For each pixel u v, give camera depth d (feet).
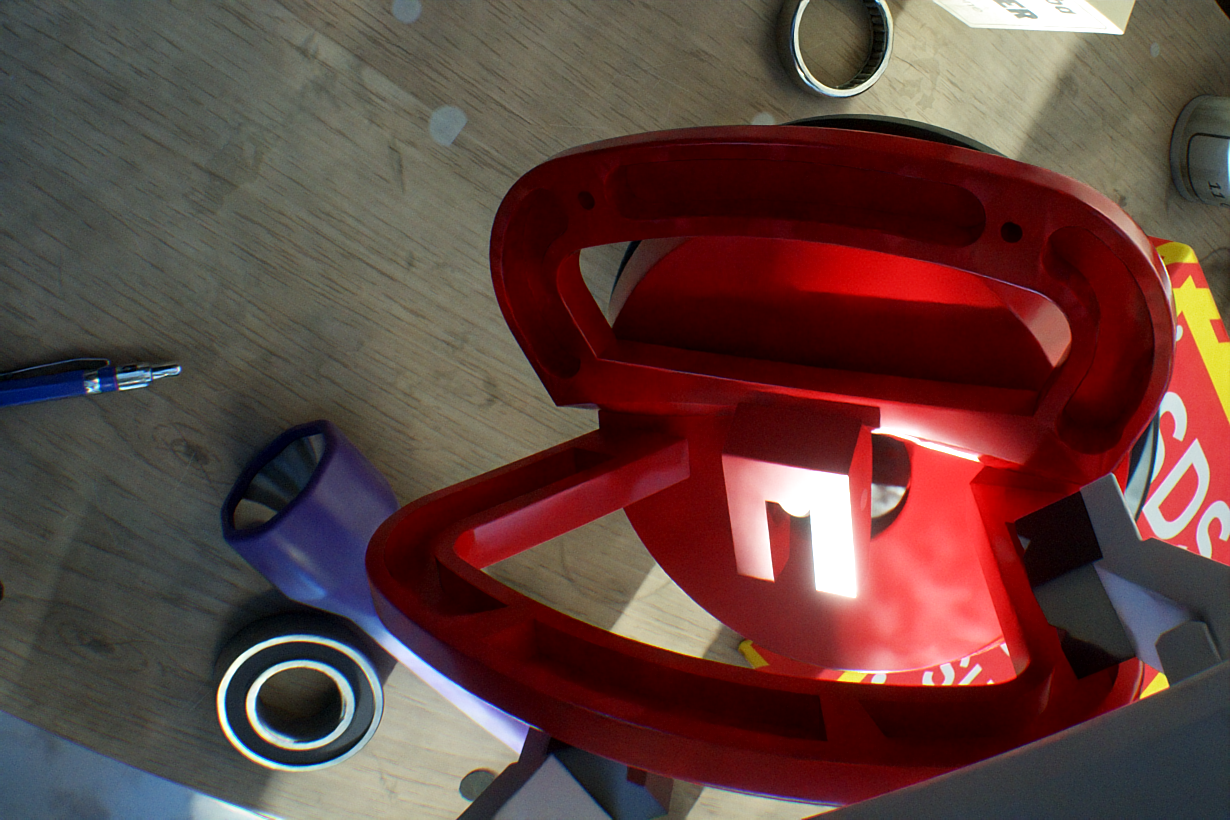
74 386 1.048
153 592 1.133
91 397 1.085
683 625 1.522
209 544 1.168
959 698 0.389
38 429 1.052
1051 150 1.777
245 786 1.202
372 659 1.259
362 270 1.242
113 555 1.105
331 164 1.211
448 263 1.295
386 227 1.252
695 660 0.423
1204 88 1.973
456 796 1.362
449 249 1.294
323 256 1.216
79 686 1.084
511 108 1.315
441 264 1.291
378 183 1.242
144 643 1.128
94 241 1.076
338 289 1.229
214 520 1.170
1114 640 0.382
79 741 1.083
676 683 0.420
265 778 1.216
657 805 0.424
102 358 1.084
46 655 1.061
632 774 0.424
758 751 0.366
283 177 1.183
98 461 1.092
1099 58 1.814
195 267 1.139
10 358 1.031
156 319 1.120
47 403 1.057
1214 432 1.840
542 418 1.378
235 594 1.187
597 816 0.421
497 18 1.294
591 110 1.368
